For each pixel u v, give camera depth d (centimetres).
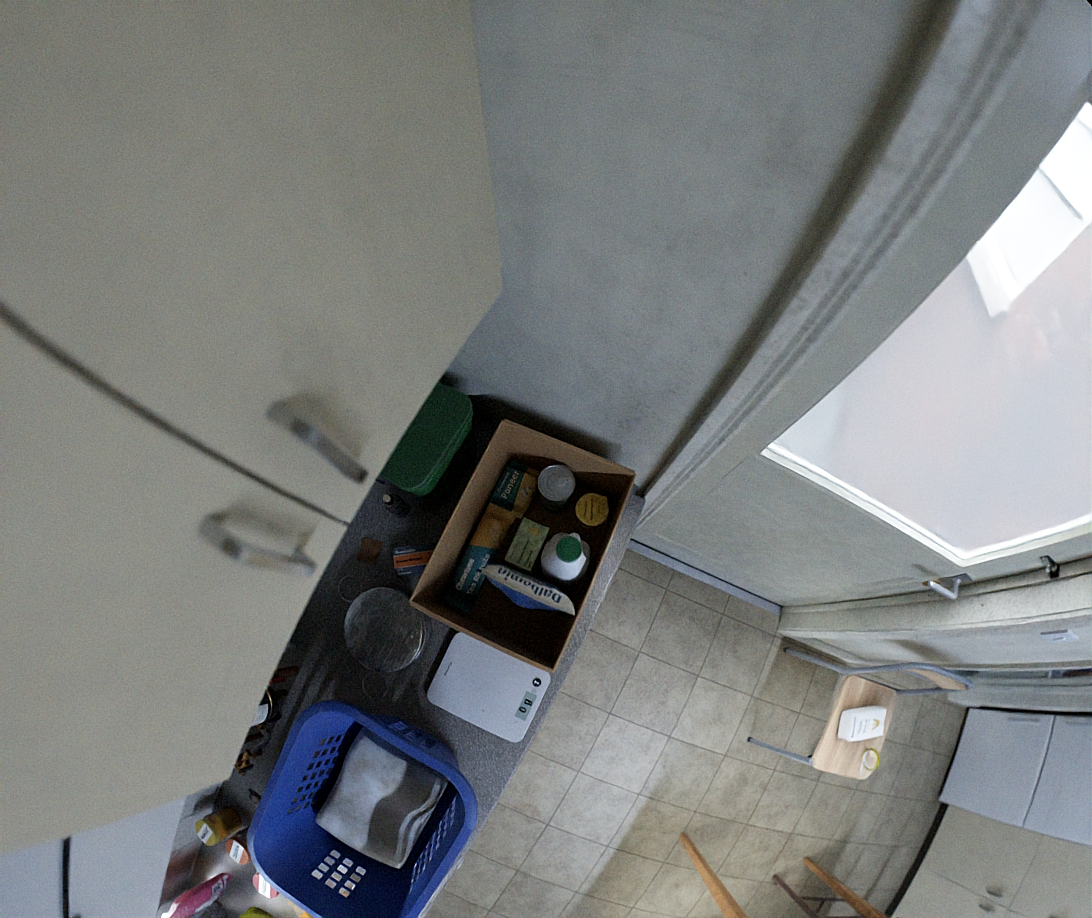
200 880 51.0
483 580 78.1
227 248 13.5
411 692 74.5
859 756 95.9
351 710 55.0
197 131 8.9
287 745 52.2
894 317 33.0
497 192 35.5
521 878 121.6
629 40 17.1
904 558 72.8
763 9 11.3
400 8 12.1
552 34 18.4
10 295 5.2
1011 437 32.8
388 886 52.9
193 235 11.6
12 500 7.2
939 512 55.4
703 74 17.4
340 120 14.7
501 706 71.8
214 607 21.1
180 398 14.7
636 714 148.4
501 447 80.2
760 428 65.5
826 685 145.0
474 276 36.5
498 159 31.5
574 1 15.4
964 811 86.6
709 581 166.3
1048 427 26.6
